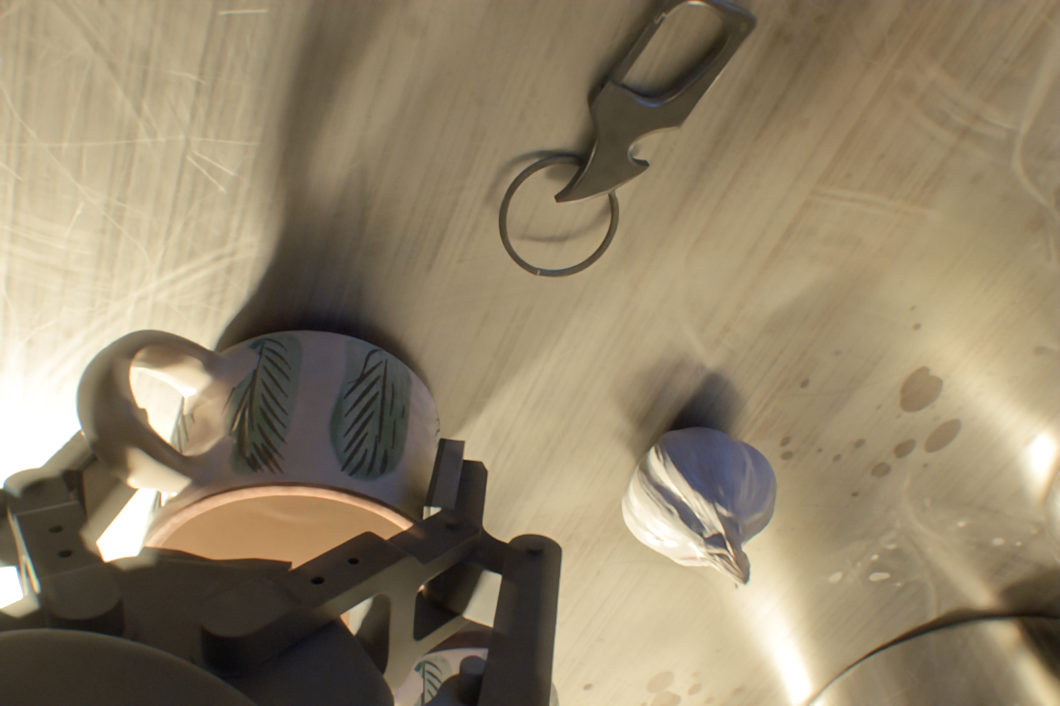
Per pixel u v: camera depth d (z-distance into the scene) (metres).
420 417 0.272
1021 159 0.265
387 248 0.266
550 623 0.175
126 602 0.172
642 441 0.322
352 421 0.247
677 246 0.274
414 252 0.268
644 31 0.229
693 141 0.253
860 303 0.293
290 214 0.257
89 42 0.224
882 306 0.294
